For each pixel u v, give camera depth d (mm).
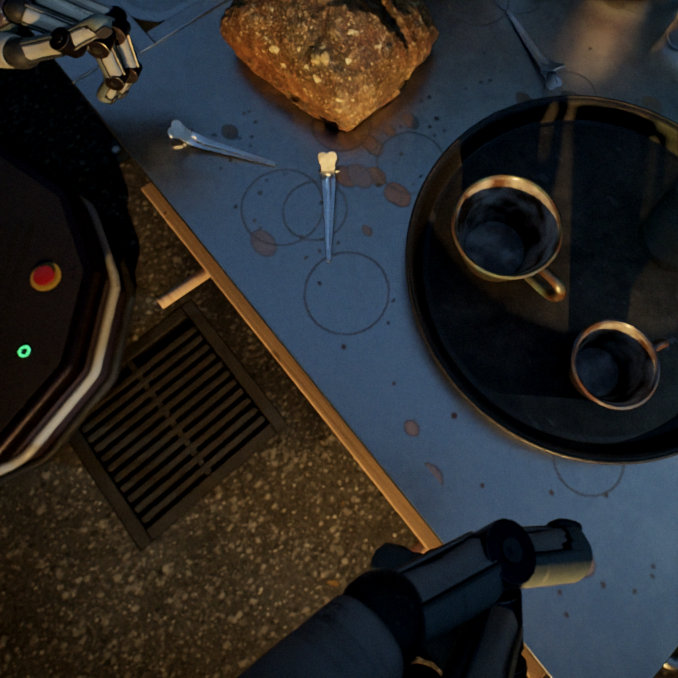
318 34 517
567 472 471
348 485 1187
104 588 1108
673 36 613
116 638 1082
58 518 1145
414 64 554
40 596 1099
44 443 1080
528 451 476
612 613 439
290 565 1134
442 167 538
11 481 1164
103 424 1210
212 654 1079
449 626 161
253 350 1272
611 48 618
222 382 1260
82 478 1172
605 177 560
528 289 519
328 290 515
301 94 542
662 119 563
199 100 576
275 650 140
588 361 493
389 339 503
